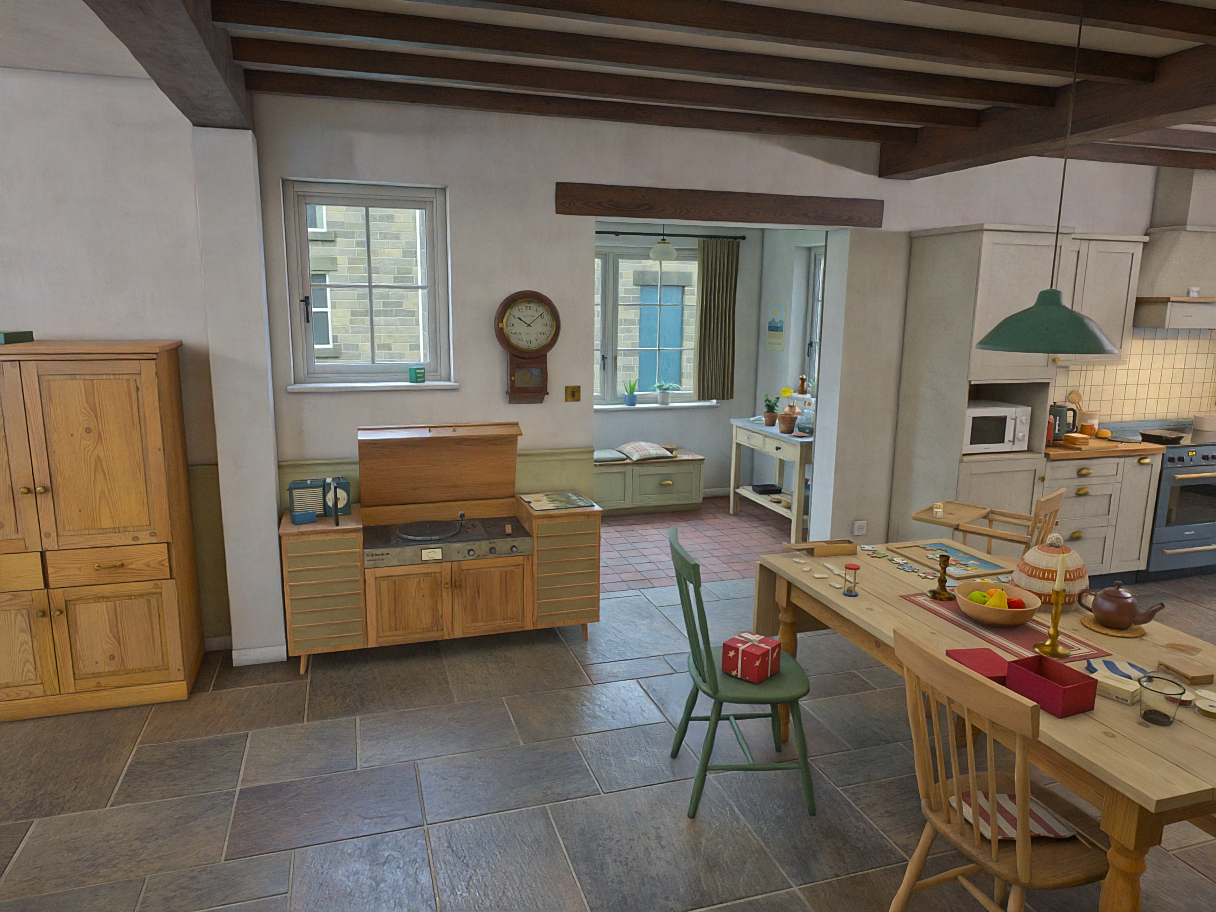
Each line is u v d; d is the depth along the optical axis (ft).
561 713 11.575
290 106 12.414
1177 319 16.394
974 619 8.583
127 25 7.222
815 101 12.188
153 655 11.617
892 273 16.107
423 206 13.683
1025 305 14.835
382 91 11.771
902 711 11.743
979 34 9.408
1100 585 16.921
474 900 7.959
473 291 13.737
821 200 15.333
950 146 13.735
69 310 12.034
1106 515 16.370
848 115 12.395
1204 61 9.665
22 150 11.509
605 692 12.209
